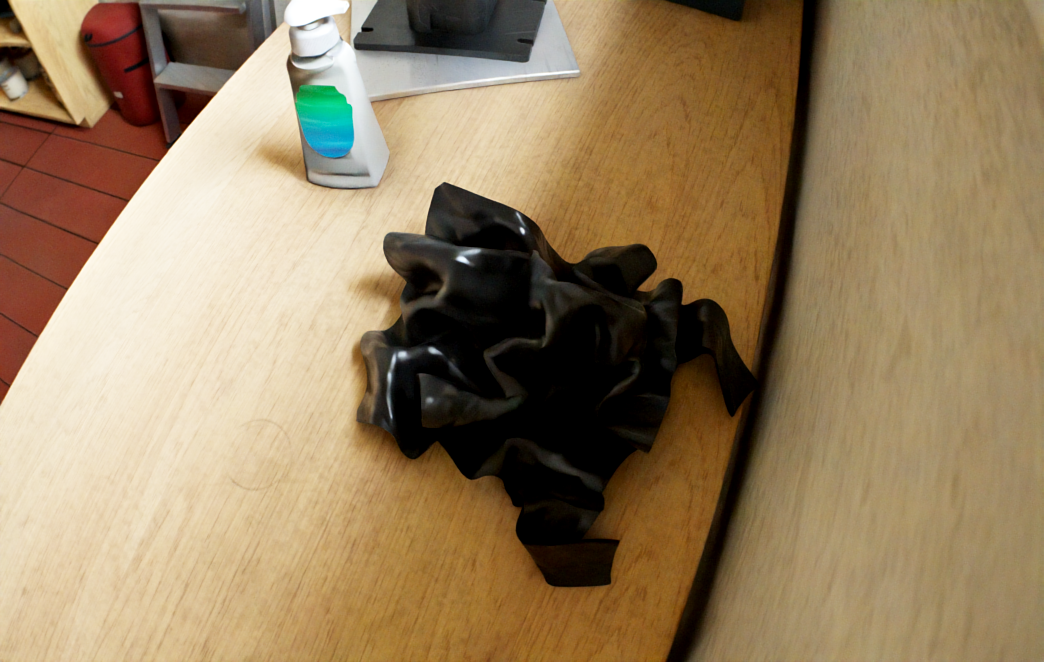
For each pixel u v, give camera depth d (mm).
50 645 369
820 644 200
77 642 372
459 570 404
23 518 415
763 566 312
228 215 544
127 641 375
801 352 392
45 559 400
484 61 613
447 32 622
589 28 652
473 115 588
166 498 426
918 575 152
